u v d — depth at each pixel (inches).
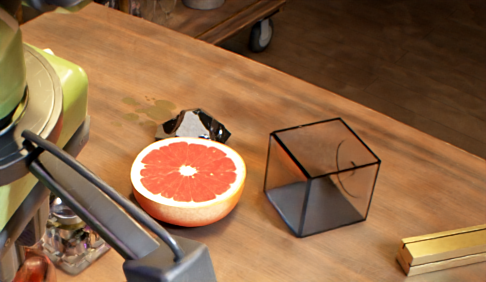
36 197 12.11
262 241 26.83
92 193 10.12
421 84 86.23
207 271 9.98
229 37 81.83
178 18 84.71
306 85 34.01
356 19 98.51
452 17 98.78
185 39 37.55
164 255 9.91
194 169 27.26
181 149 28.14
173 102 33.39
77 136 12.45
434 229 26.81
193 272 9.80
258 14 84.80
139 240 10.11
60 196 10.14
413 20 98.16
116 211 10.14
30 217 12.35
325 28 96.74
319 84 86.69
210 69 35.31
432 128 79.72
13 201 11.10
